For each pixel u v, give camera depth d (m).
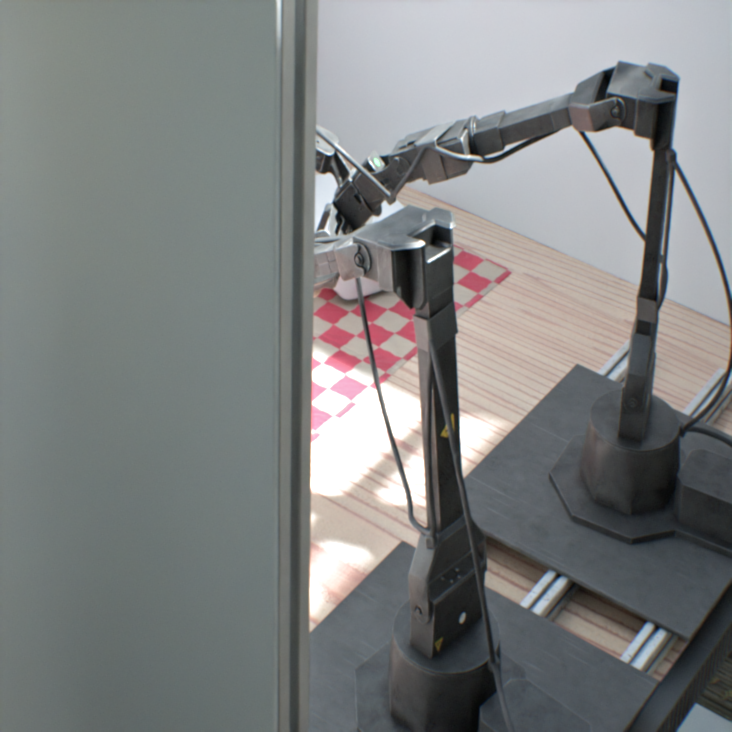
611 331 2.626
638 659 1.991
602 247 2.758
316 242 2.030
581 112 2.033
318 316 2.627
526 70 2.747
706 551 2.143
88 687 1.391
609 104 2.008
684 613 2.047
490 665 1.836
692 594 2.076
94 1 1.145
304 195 1.123
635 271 2.732
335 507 2.258
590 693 1.934
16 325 1.305
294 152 1.115
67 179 1.216
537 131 2.083
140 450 1.255
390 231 1.749
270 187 1.094
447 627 1.841
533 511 2.198
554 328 2.626
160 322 1.199
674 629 2.024
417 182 2.957
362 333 2.593
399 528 2.228
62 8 1.167
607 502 2.193
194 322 1.177
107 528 1.309
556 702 1.833
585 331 2.623
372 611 2.035
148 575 1.294
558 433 2.336
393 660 1.864
